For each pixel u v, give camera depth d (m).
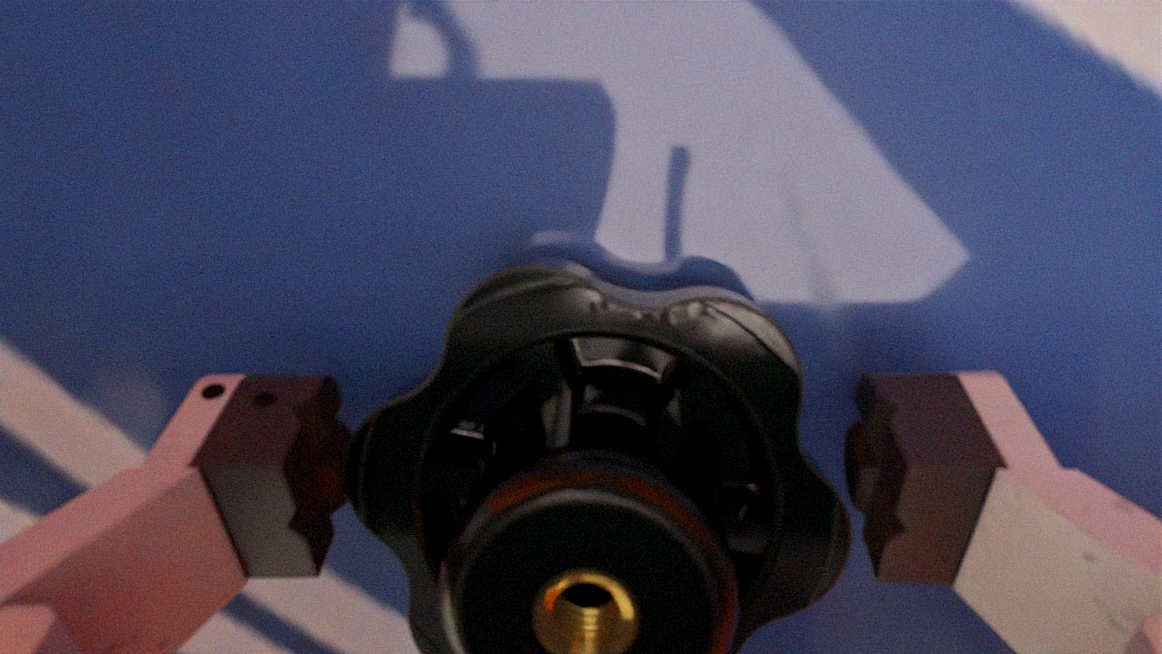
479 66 0.100
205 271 0.108
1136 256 0.101
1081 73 0.096
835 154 0.100
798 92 0.099
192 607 0.084
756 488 0.103
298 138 0.103
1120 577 0.068
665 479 0.076
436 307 0.108
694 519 0.074
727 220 0.103
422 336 0.109
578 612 0.082
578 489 0.073
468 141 0.102
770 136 0.100
